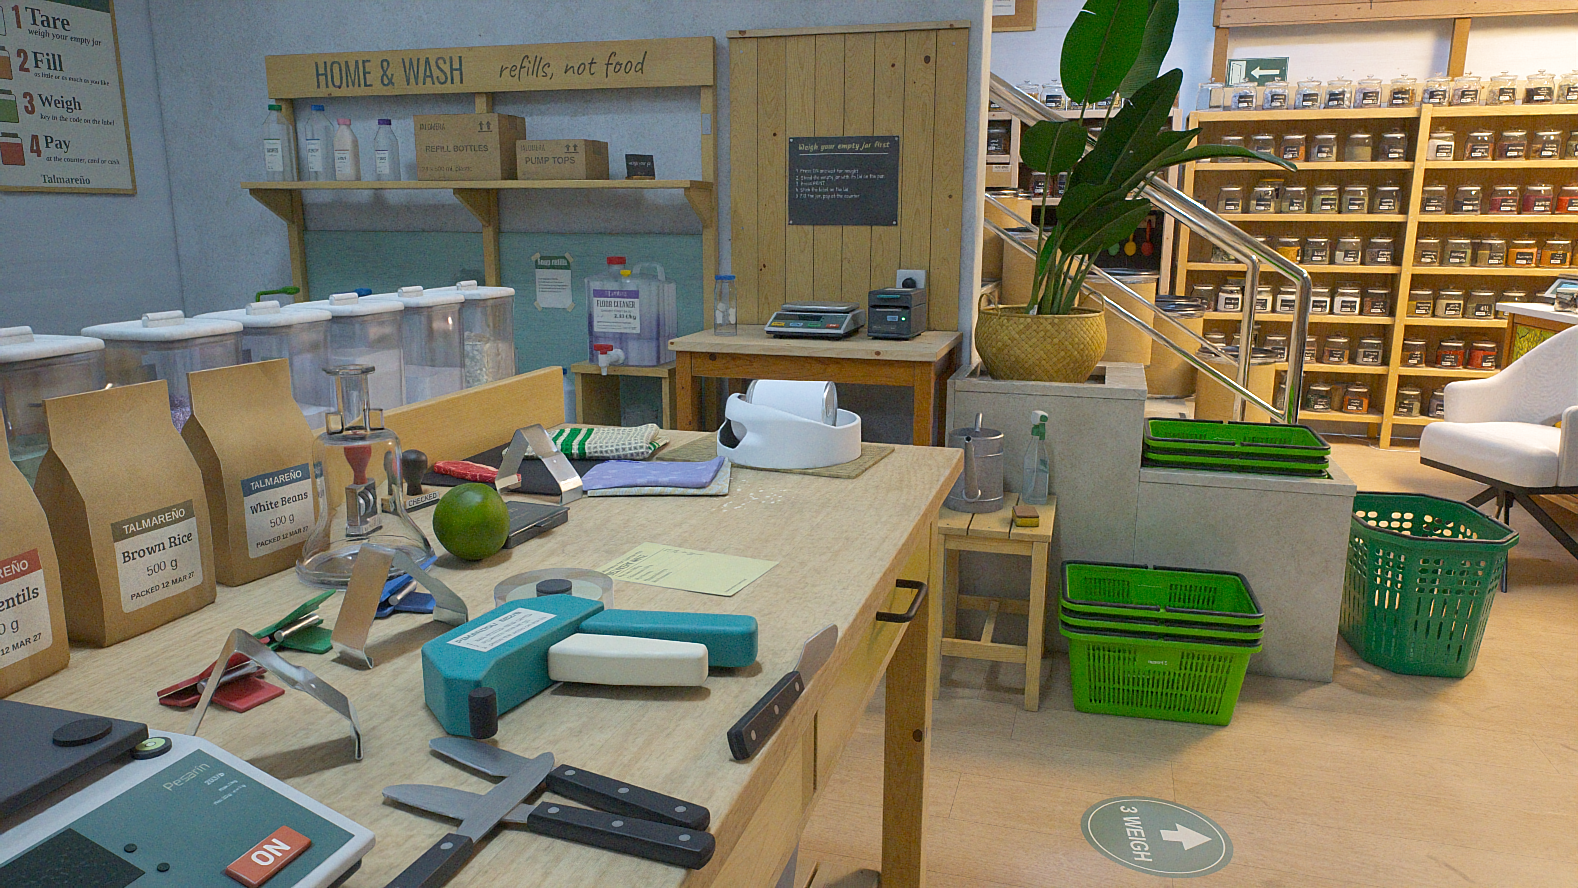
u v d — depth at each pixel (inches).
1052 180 238.52
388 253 146.32
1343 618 122.81
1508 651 119.91
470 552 39.45
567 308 140.31
